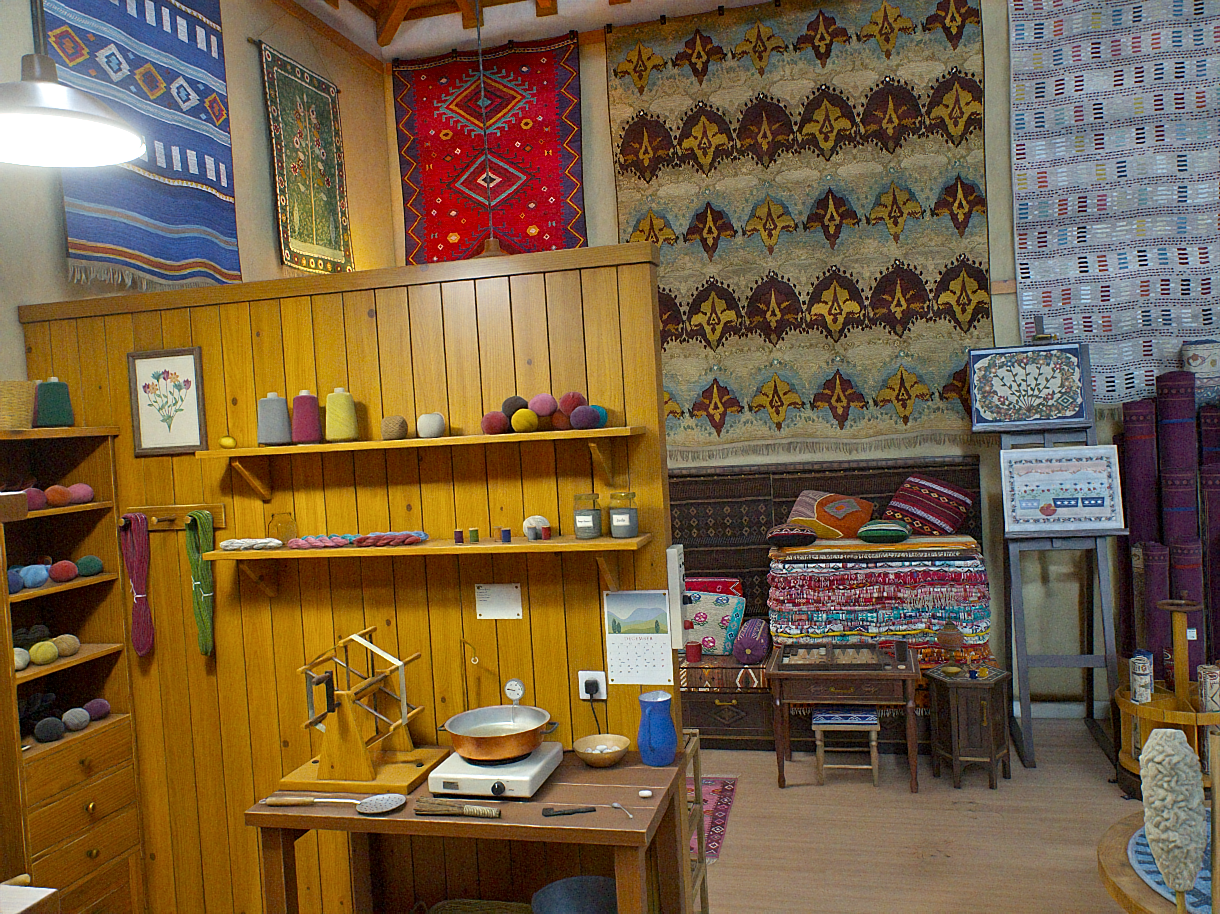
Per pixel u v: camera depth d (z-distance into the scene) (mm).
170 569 3470
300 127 5313
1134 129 5295
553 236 6119
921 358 5630
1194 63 5217
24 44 3641
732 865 4019
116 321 3473
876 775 4748
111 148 2190
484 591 3184
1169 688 4631
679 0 5917
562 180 6089
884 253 5645
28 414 3196
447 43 6287
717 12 5829
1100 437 5472
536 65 6105
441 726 2928
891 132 5604
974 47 5491
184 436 3419
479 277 3122
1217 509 4818
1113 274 5386
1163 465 5100
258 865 3443
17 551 3482
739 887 3830
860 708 4844
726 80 5814
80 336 3513
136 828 3505
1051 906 3553
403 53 6363
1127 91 5296
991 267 5566
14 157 2213
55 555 3547
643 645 3064
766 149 5772
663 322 5992
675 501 6026
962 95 5510
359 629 3301
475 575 3190
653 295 3032
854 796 4650
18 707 3329
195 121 4468
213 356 3385
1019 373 5193
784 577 5307
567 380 3082
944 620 5104
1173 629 4479
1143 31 5273
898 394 5676
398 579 3257
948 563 5096
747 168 5801
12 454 3481
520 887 3206
